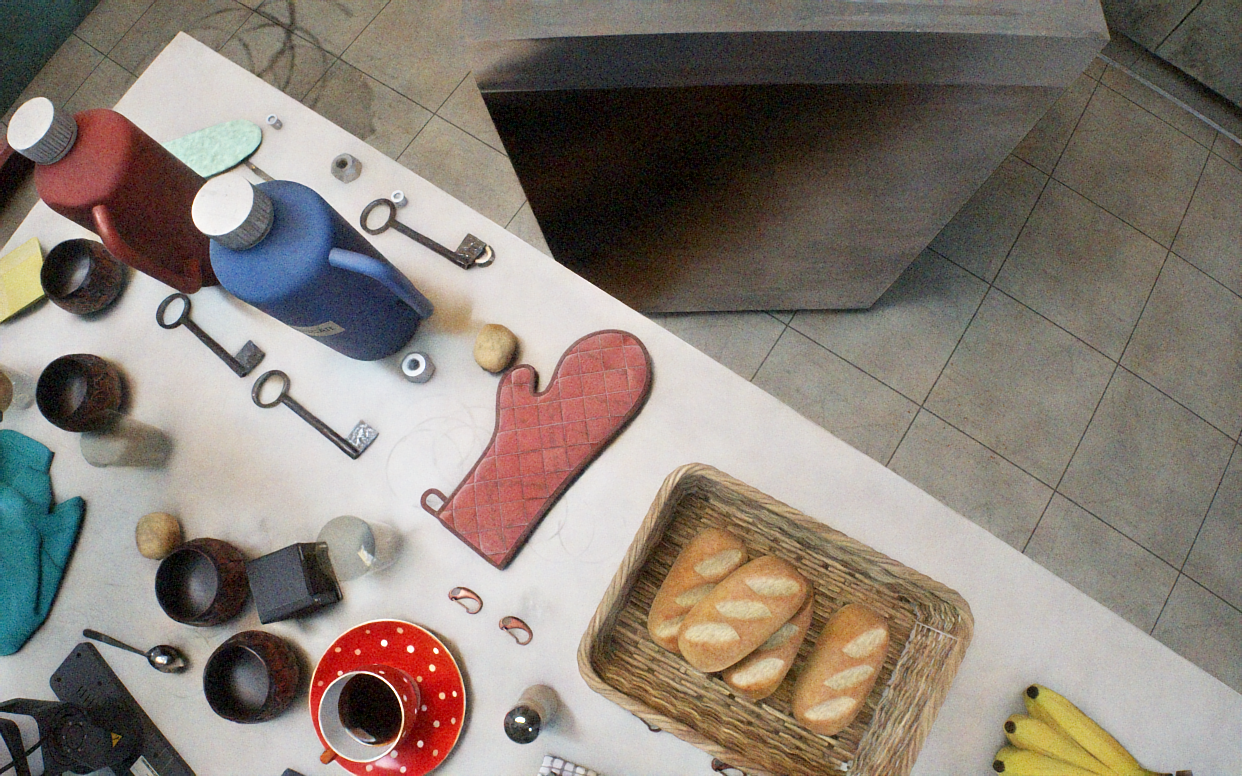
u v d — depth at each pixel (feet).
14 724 1.603
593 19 2.056
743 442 2.295
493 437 2.271
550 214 3.248
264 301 1.739
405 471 2.313
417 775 2.022
